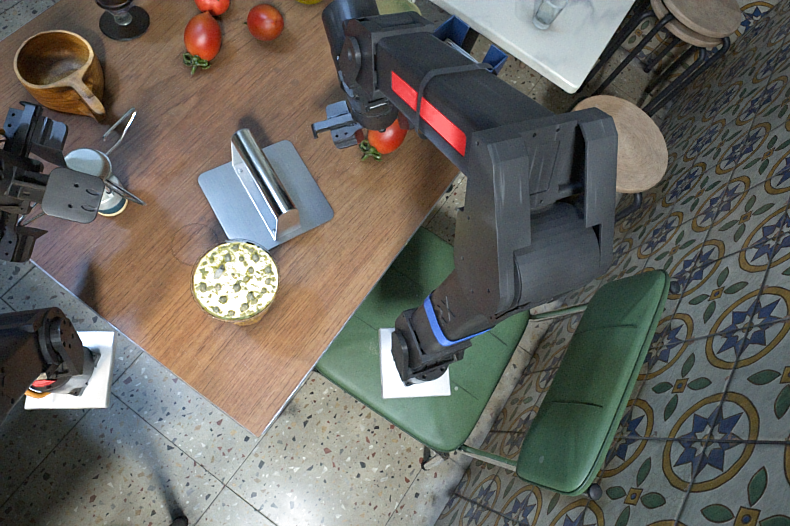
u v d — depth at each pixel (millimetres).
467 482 1266
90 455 1171
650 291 699
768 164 969
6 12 1546
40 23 727
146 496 1165
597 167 273
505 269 273
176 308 623
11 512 1096
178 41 762
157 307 618
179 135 706
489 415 1394
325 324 652
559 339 1377
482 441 1365
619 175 1214
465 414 940
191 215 668
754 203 923
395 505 1266
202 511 1177
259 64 775
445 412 931
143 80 726
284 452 1260
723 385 682
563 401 696
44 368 456
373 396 922
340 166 738
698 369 755
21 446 1147
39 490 1123
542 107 291
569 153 295
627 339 671
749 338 697
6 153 424
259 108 747
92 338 580
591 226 295
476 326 376
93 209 447
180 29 770
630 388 629
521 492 988
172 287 631
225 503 1193
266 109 748
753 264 803
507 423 1301
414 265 1022
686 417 707
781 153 949
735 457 579
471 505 1151
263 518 1198
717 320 794
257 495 1213
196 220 667
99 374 568
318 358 636
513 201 260
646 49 1980
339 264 685
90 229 635
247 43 785
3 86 680
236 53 774
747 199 957
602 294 806
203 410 1257
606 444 594
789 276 703
